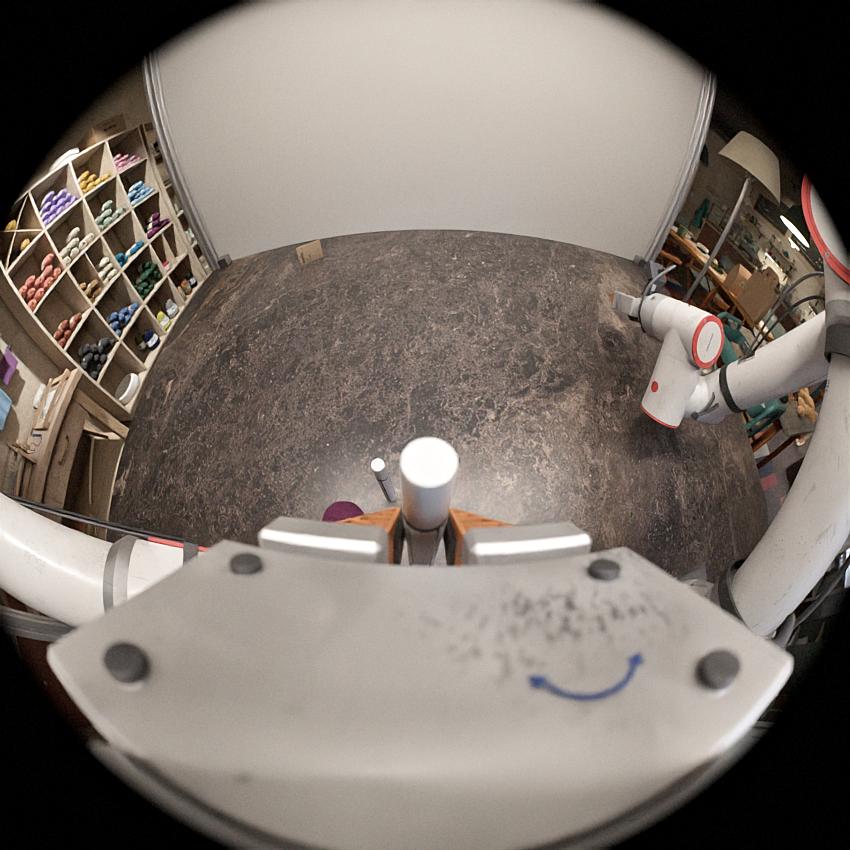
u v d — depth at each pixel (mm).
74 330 648
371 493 392
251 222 638
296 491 392
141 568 117
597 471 400
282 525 58
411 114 406
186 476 396
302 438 431
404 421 444
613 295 430
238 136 357
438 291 594
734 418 446
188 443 426
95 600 73
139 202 780
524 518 372
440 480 60
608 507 372
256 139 388
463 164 551
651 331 337
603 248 754
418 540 91
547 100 317
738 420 443
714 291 955
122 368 1269
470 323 544
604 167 470
